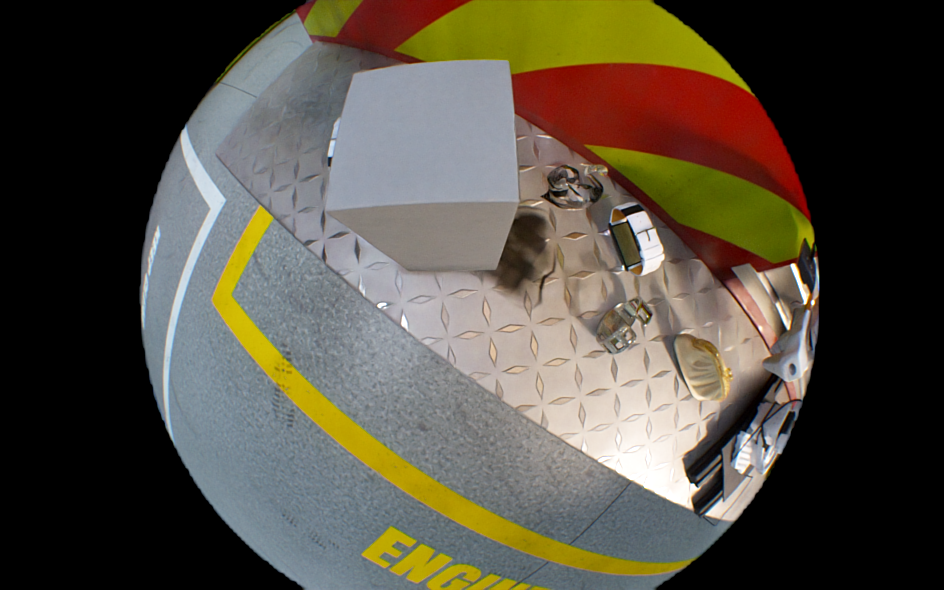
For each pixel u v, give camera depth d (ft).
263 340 2.899
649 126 0.755
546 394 1.079
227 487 2.721
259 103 1.173
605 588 2.638
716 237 0.928
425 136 0.457
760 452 0.767
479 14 0.688
